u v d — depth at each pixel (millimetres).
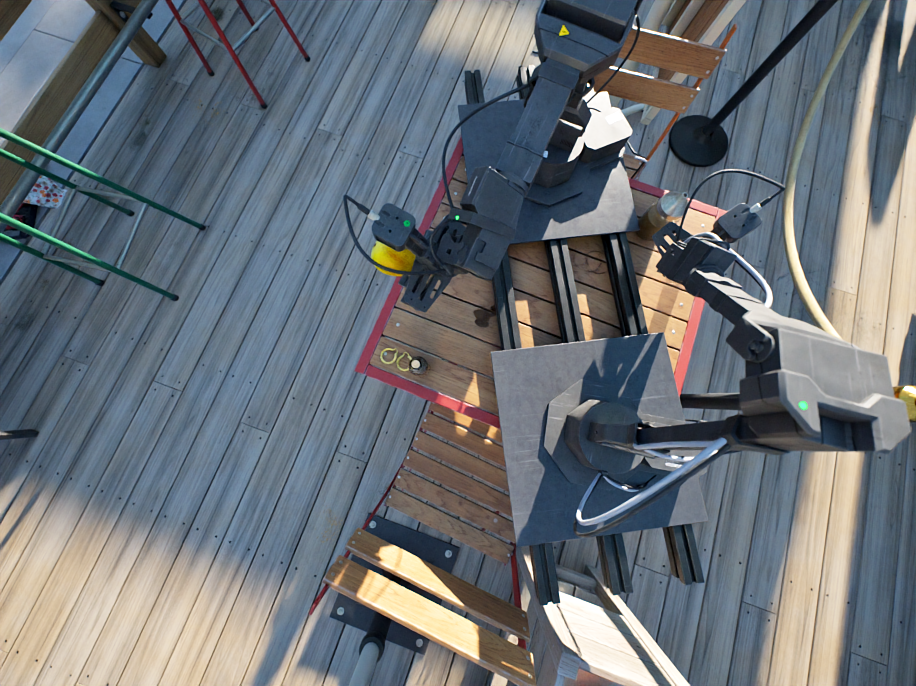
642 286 779
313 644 1270
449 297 768
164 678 1244
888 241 1617
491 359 695
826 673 1272
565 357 697
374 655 915
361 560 1319
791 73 1799
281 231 1590
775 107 1757
